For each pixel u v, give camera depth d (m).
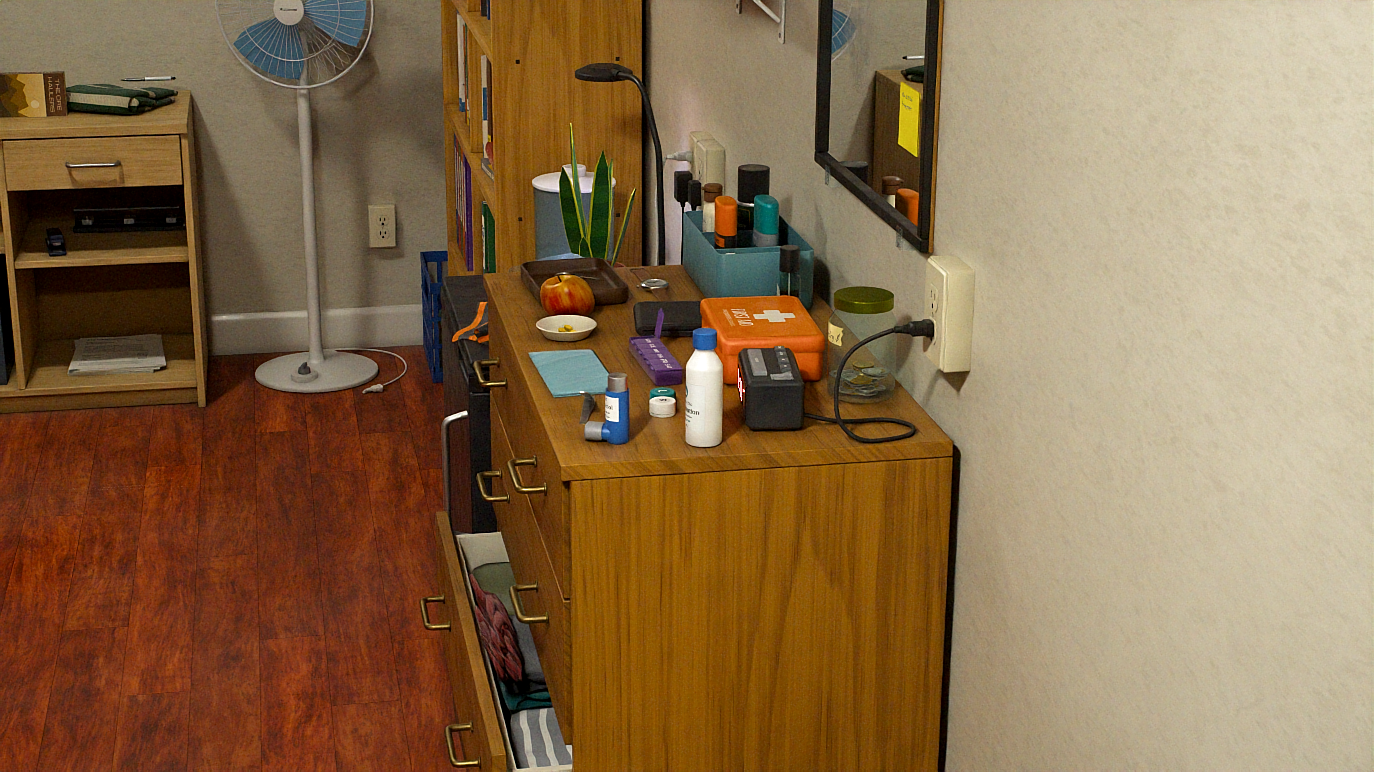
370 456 5.199
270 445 5.268
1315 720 1.644
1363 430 1.547
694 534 2.416
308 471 5.100
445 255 5.968
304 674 4.073
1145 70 1.894
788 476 2.416
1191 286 1.824
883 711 2.533
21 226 5.550
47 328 5.834
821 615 2.479
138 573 4.521
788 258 2.839
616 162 4.363
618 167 4.367
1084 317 2.069
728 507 2.414
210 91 5.743
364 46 5.455
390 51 5.801
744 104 3.482
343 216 5.915
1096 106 2.010
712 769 2.514
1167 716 1.923
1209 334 1.794
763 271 2.899
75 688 4.012
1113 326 1.998
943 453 2.444
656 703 2.473
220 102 5.757
